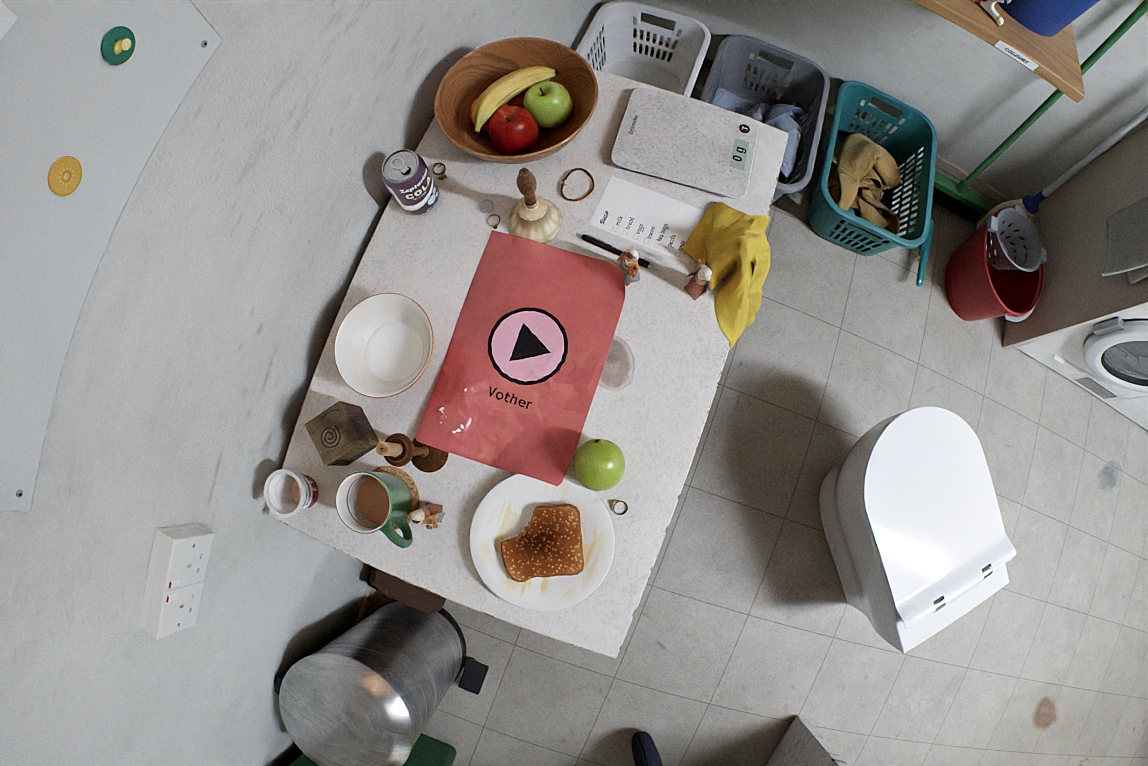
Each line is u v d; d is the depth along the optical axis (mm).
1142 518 1457
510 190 815
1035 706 1396
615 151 801
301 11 449
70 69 233
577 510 744
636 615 1473
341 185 701
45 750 340
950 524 1043
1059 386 1519
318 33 495
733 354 1543
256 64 433
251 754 899
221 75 396
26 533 326
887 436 1068
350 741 910
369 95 660
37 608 343
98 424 404
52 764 348
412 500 765
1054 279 1299
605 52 1572
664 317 792
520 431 777
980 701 1411
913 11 1049
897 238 1318
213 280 520
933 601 1010
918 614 1004
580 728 1439
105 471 426
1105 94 897
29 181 243
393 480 716
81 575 406
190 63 344
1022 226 1314
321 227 698
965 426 1066
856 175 1457
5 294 255
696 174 796
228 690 773
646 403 780
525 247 798
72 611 394
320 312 784
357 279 805
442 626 1378
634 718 1440
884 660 1441
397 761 920
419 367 766
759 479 1507
